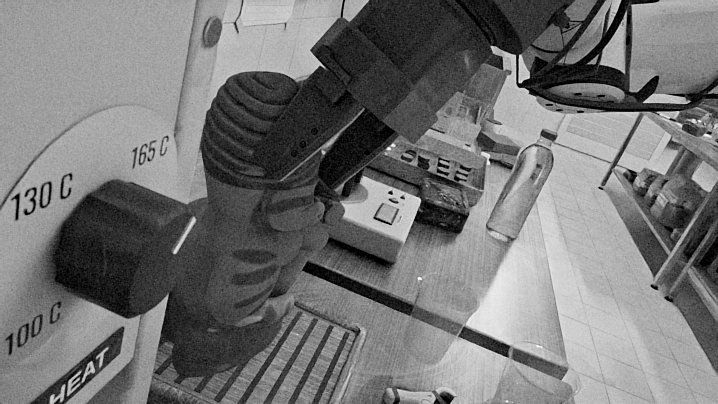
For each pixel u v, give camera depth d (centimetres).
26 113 7.8
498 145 164.2
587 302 269.2
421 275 82.2
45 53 7.7
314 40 145.9
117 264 9.4
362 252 83.1
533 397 64.2
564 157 551.5
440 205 98.8
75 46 8.2
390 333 66.8
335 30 26.1
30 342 9.9
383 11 26.5
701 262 306.0
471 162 140.8
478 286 84.6
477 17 27.3
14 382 10.0
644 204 390.2
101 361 12.9
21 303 9.3
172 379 47.7
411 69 26.1
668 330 268.3
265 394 49.3
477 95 315.4
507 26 27.1
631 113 572.4
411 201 94.5
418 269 83.6
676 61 48.2
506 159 155.5
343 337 59.6
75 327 11.3
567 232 352.3
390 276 79.1
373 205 87.9
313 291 69.9
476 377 64.3
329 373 54.0
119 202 9.9
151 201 10.0
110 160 10.1
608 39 37.5
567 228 359.3
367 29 26.7
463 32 25.8
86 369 12.3
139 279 9.7
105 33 8.7
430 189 104.4
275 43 119.7
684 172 425.0
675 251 300.5
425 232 96.8
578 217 387.5
